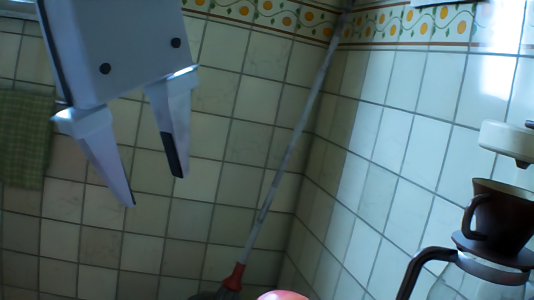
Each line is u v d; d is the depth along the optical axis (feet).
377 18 4.130
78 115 0.755
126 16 0.723
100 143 0.800
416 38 3.446
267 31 4.867
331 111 4.841
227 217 5.178
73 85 0.765
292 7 4.885
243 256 4.653
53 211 4.618
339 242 4.160
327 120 4.905
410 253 3.087
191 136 4.883
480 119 2.619
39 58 4.264
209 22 4.684
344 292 3.882
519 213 1.346
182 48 0.818
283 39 4.933
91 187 4.693
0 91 4.016
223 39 4.762
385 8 4.001
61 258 4.742
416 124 3.297
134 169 4.785
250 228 5.280
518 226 1.368
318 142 5.044
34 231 4.595
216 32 4.726
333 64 4.982
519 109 2.294
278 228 5.376
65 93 0.809
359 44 4.429
